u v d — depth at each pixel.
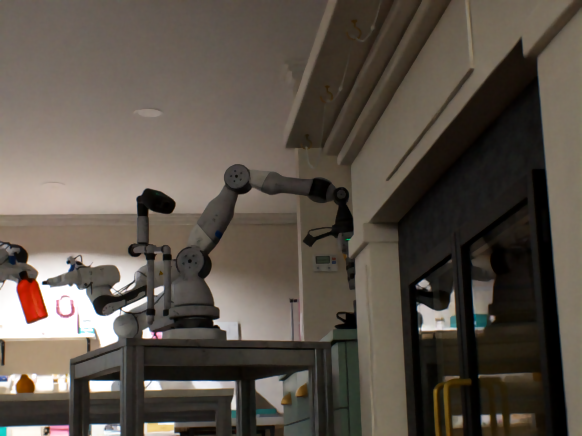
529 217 1.360
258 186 2.655
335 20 1.776
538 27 1.171
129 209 9.310
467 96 1.496
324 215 5.835
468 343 1.652
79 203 9.044
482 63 1.424
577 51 1.077
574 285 1.089
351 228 2.600
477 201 1.669
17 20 5.302
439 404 1.683
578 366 1.079
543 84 1.175
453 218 1.810
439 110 1.630
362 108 2.147
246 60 5.921
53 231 9.448
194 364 2.359
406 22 1.727
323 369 2.486
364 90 2.042
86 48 5.684
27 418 4.979
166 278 2.798
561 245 1.124
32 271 4.615
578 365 1.079
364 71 1.954
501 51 1.342
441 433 1.675
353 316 2.605
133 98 6.484
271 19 5.380
